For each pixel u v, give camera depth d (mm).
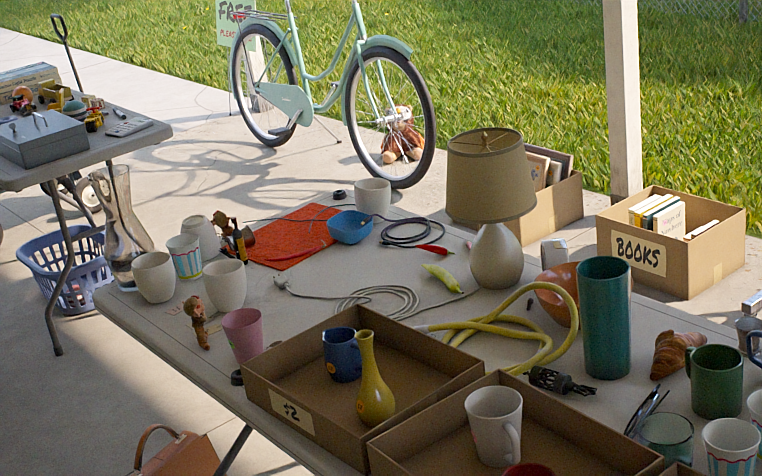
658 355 1727
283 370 1877
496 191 1960
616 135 3902
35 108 3900
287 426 1745
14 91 3996
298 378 1872
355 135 4807
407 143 4994
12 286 4261
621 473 1506
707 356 1633
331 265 2309
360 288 2173
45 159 3292
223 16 5986
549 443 1595
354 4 4562
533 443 1600
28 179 3222
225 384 1898
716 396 1576
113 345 3663
